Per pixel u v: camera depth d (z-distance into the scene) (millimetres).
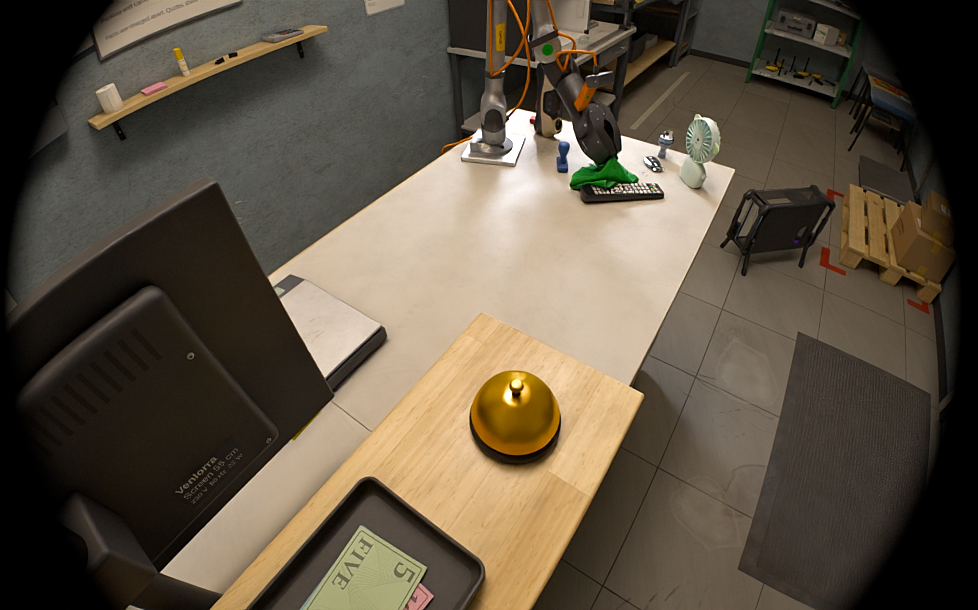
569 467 368
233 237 312
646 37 3623
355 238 899
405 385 646
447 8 2288
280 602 296
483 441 369
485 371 440
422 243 880
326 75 1866
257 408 381
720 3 4024
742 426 1530
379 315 746
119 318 246
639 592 1184
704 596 1159
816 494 1325
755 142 3059
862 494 1302
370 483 353
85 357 231
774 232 1947
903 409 1504
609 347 681
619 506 1363
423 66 2343
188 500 343
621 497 1383
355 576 305
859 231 2113
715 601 1146
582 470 366
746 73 4160
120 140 1281
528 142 1166
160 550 333
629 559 1250
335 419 611
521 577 310
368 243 886
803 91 3865
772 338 1802
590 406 408
